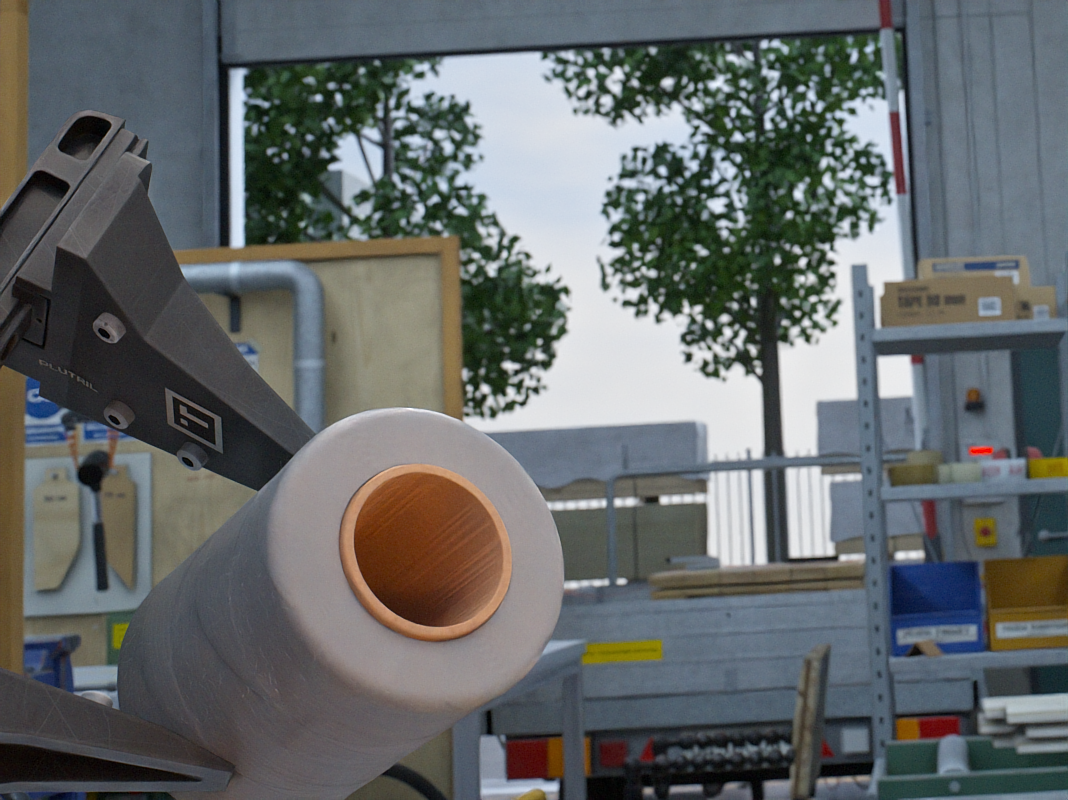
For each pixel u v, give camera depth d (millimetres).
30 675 4017
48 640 4117
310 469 428
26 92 3655
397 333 6919
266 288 6833
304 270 6829
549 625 442
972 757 4117
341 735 430
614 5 11846
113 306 472
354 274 6947
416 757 6721
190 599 445
